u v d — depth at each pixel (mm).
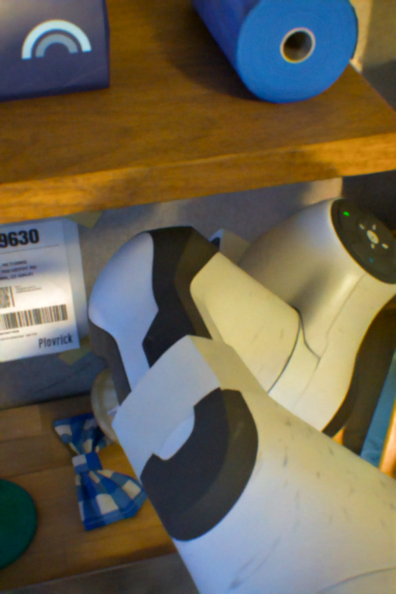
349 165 411
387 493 310
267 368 479
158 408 361
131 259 474
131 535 736
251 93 438
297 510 301
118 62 467
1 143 398
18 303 779
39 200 380
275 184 407
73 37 415
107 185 383
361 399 742
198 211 761
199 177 393
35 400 875
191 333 388
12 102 430
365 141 404
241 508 311
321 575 277
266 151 394
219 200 759
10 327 796
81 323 816
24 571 709
